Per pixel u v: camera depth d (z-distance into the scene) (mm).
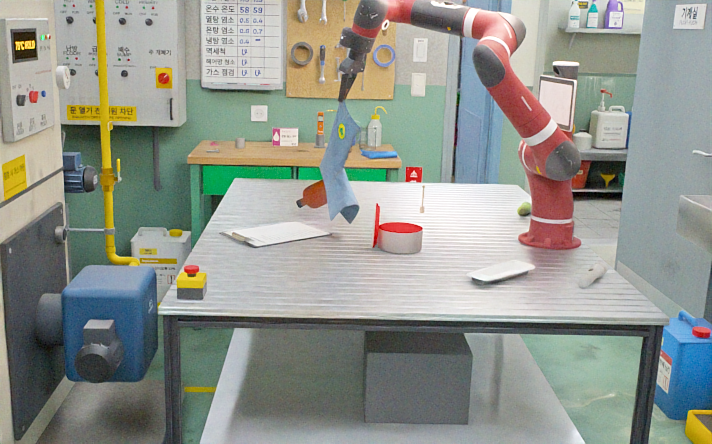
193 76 4285
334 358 3210
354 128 2691
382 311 2097
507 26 2441
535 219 2773
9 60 2391
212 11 4192
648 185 4197
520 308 2148
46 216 2803
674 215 3905
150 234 4360
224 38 4227
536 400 2897
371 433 2634
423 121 4377
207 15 4196
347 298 2188
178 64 4038
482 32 2501
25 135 2537
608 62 7473
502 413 2793
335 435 2615
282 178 3894
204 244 2670
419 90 4325
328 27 4230
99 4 2894
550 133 2459
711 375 3229
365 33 2557
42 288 2775
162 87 4053
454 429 2674
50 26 2871
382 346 2691
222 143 4273
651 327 2118
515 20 2460
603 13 7363
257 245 2658
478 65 2409
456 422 2704
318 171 3891
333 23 4225
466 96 6454
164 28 3986
